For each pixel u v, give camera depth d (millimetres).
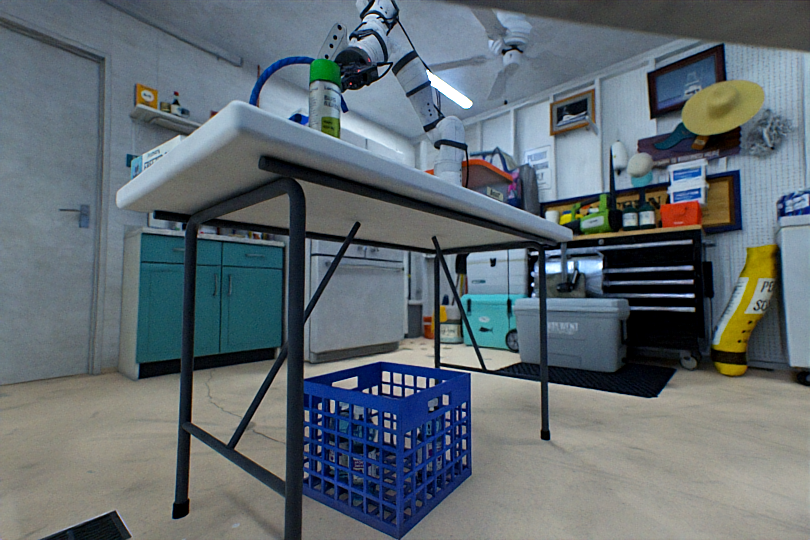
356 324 2843
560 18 250
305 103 3527
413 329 4159
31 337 2174
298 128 500
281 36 2812
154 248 2203
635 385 1956
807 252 2025
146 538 770
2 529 827
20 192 2164
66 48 2318
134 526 810
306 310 841
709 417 1498
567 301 2411
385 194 680
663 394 1827
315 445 979
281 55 3034
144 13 2582
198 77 2817
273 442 1242
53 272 2246
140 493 939
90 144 2393
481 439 1266
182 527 800
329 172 583
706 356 2712
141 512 859
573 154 3429
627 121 3147
